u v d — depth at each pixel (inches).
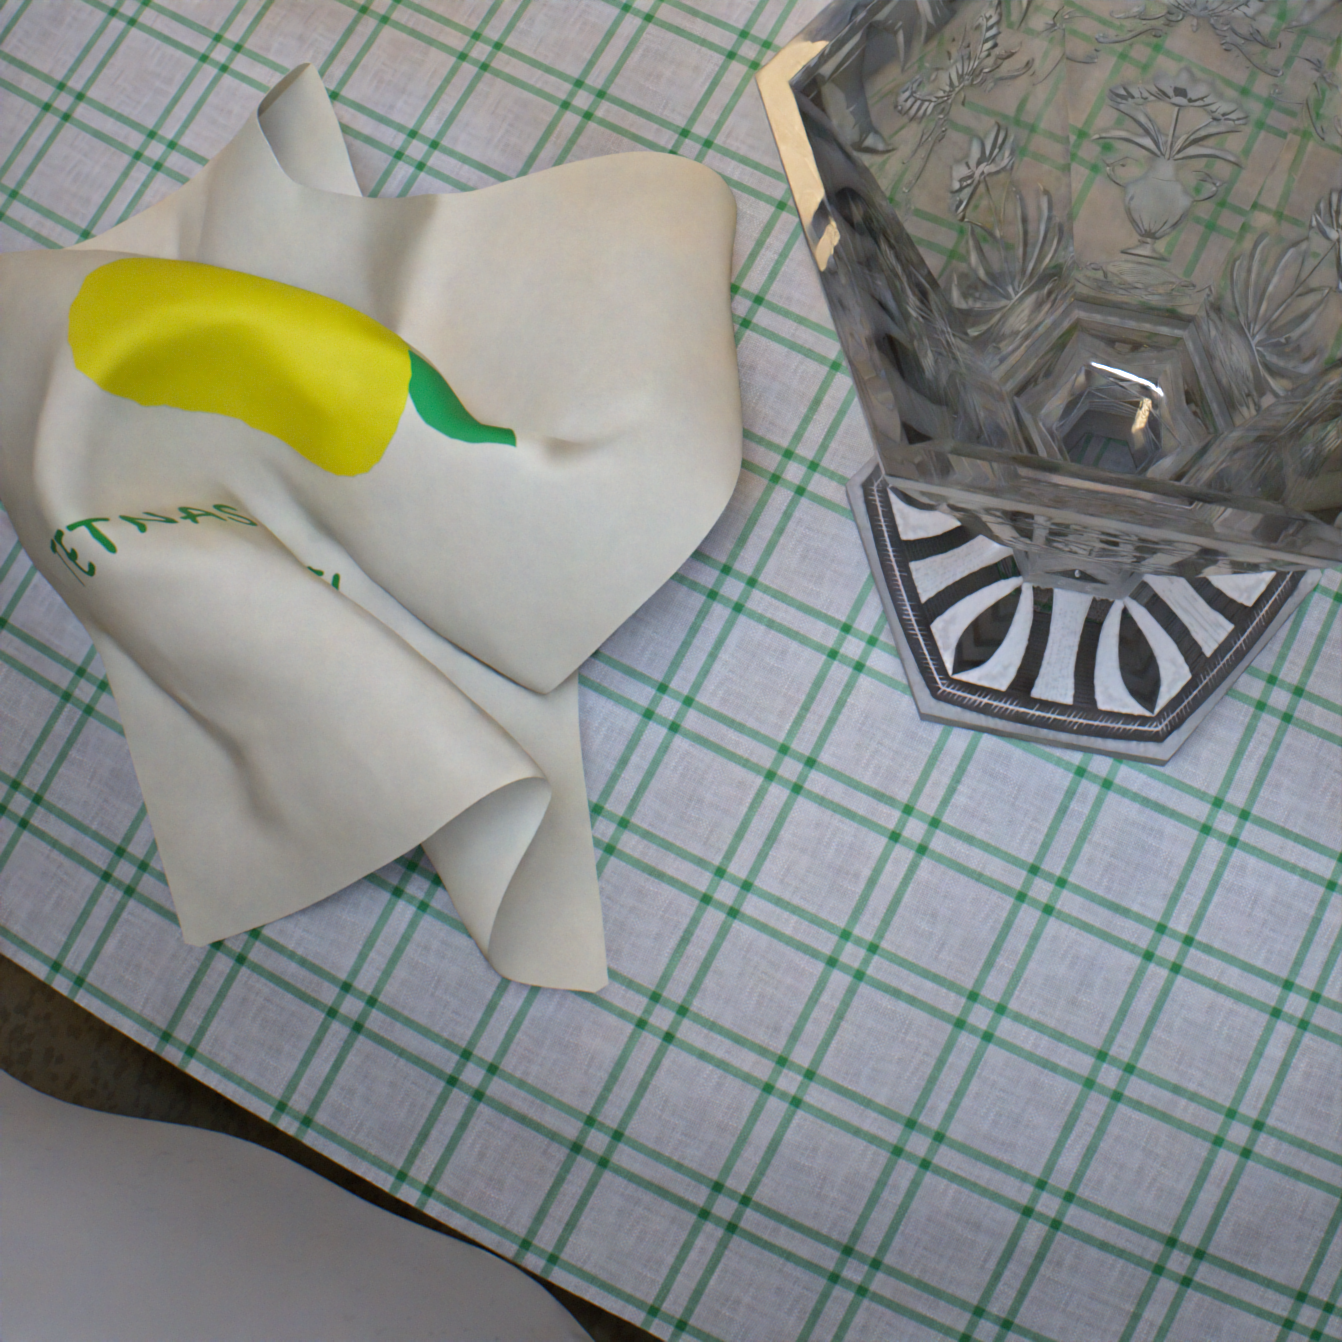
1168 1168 18.92
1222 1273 18.49
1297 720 20.88
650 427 19.39
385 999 19.26
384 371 18.99
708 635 21.02
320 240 20.67
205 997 19.13
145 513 18.68
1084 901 20.03
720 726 20.62
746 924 19.79
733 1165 18.77
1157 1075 19.31
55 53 23.50
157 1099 48.04
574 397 19.98
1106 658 20.24
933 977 19.65
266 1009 19.13
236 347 19.12
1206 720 20.85
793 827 20.22
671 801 20.27
